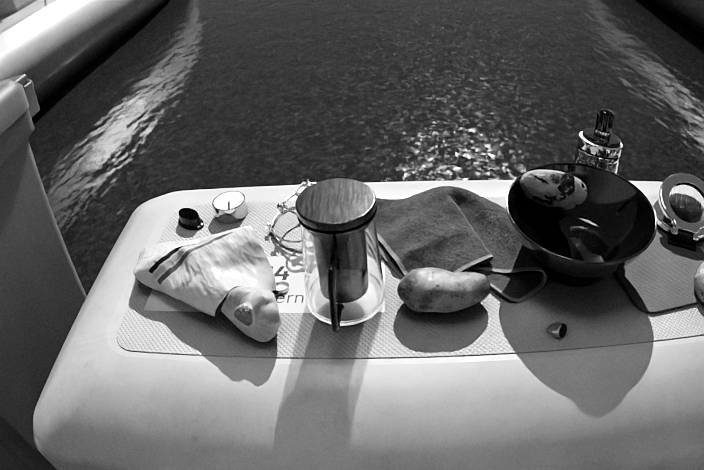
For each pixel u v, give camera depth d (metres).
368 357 0.549
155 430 0.522
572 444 0.481
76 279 0.933
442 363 0.536
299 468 0.502
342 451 0.502
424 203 0.716
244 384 0.537
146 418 0.525
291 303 0.619
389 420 0.505
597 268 0.519
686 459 0.468
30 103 0.782
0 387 0.662
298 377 0.539
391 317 0.591
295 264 0.672
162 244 0.696
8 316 0.703
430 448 0.495
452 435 0.496
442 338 0.561
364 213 0.507
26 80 0.752
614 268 0.521
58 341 0.855
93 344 0.586
